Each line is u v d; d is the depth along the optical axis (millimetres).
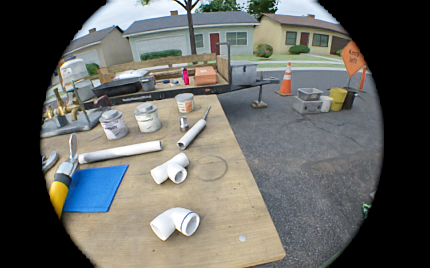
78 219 240
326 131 1998
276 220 1051
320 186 1253
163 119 585
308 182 1308
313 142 1808
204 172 331
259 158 1637
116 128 467
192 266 184
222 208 256
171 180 318
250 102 3108
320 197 1163
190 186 301
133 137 483
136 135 493
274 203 1170
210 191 288
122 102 1973
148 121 484
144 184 312
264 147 1796
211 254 196
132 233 224
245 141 1929
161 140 456
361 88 3597
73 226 226
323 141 1809
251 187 289
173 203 270
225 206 259
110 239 214
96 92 1877
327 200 1130
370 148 1600
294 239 921
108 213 254
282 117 2437
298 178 1360
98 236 216
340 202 1094
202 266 183
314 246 859
